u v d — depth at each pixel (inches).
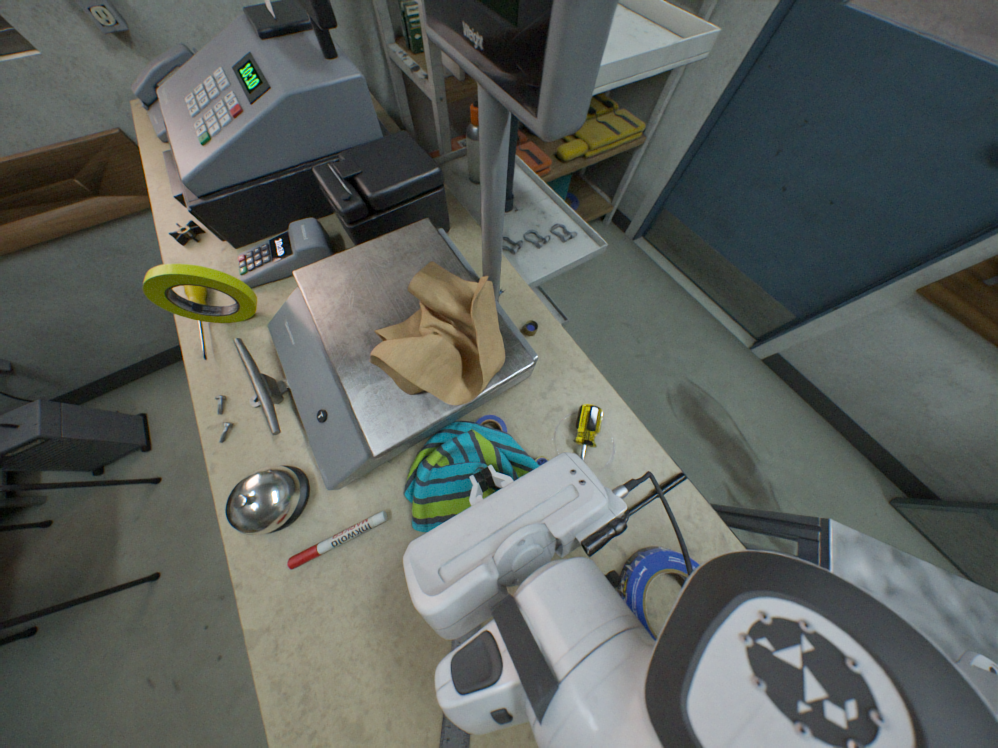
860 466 52.65
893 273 41.11
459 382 12.91
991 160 31.51
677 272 69.98
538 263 29.01
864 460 53.09
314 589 13.41
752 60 42.18
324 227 22.67
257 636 12.68
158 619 41.17
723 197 54.66
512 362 13.88
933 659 3.81
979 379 37.85
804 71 39.28
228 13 28.65
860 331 45.45
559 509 9.73
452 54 8.22
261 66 17.96
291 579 13.54
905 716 3.42
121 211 35.26
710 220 58.56
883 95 35.11
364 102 18.92
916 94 33.29
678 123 52.51
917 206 36.98
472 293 14.38
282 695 11.95
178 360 56.96
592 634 5.98
